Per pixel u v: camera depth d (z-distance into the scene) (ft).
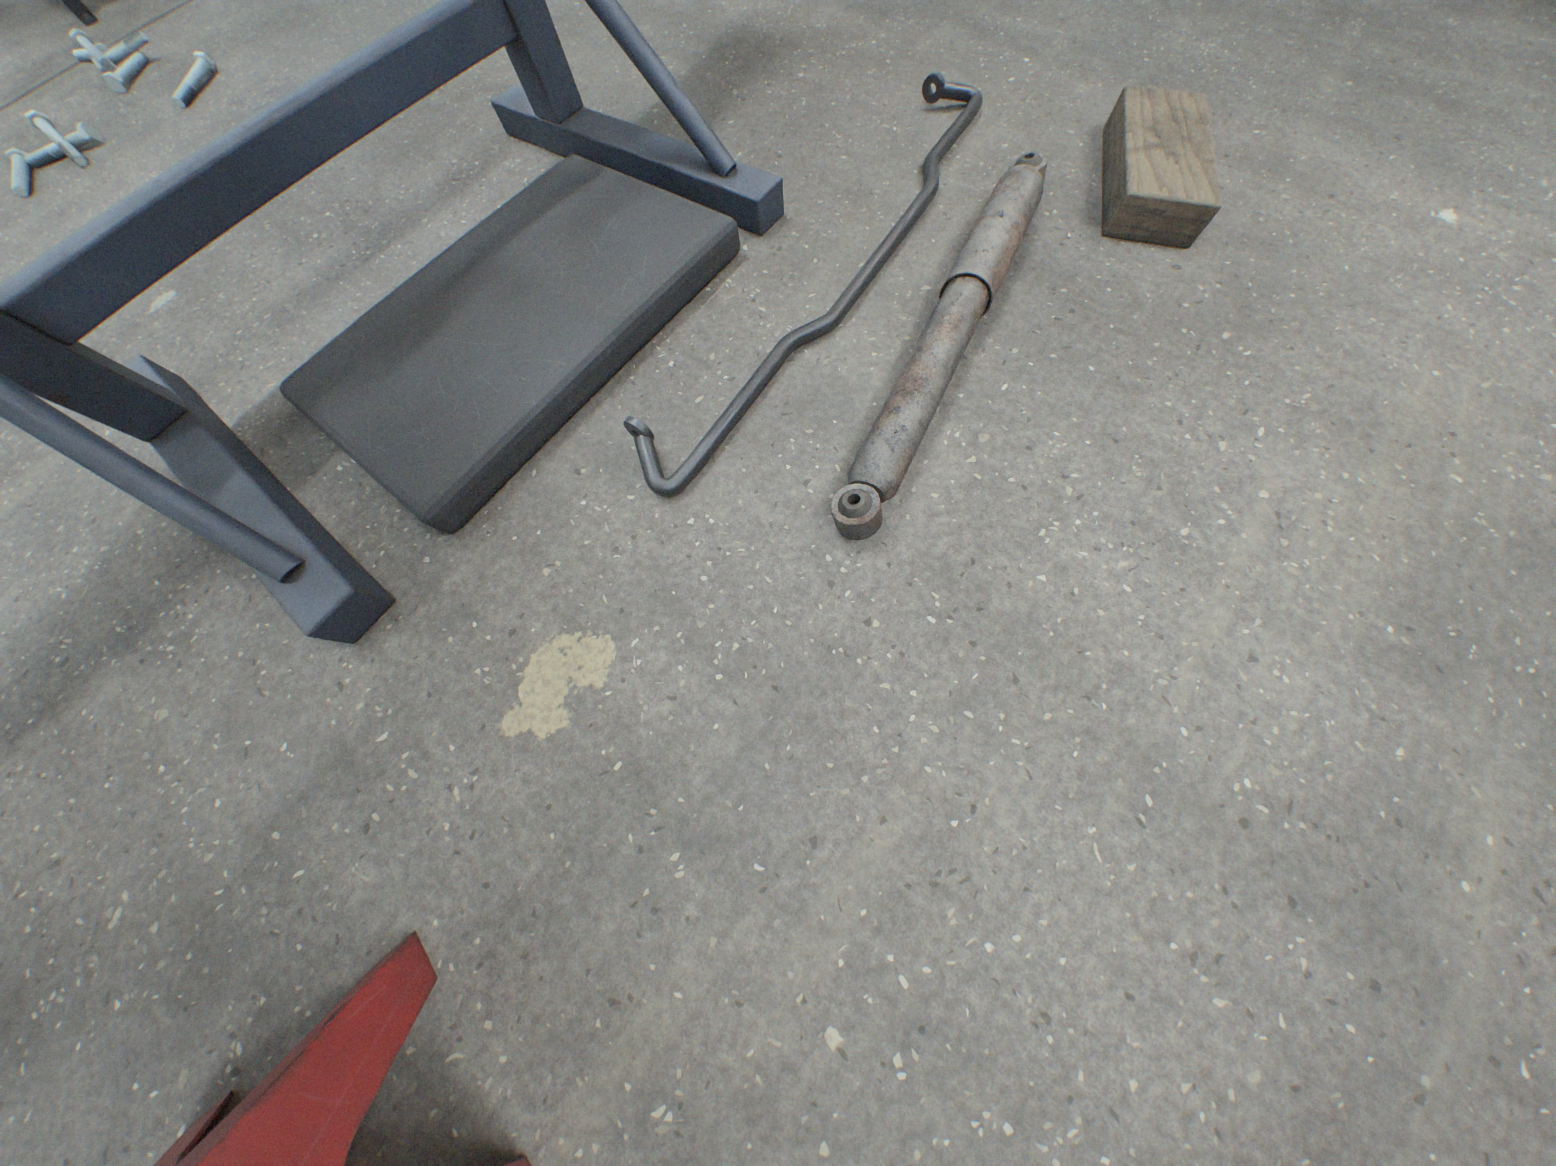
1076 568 1.104
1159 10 2.040
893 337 1.407
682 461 1.298
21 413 0.851
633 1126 0.789
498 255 1.492
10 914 0.979
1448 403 1.190
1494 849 0.828
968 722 0.998
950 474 1.221
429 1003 0.877
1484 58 1.781
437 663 1.135
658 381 1.411
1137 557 1.102
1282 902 0.834
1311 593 1.038
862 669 1.056
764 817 0.960
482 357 1.326
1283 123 1.676
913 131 1.792
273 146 1.212
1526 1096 0.691
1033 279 1.455
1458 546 1.048
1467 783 0.873
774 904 0.902
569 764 1.027
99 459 0.912
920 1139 0.755
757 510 1.224
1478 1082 0.706
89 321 1.109
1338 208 1.489
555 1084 0.819
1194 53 1.887
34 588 1.313
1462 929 0.788
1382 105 1.688
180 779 1.072
